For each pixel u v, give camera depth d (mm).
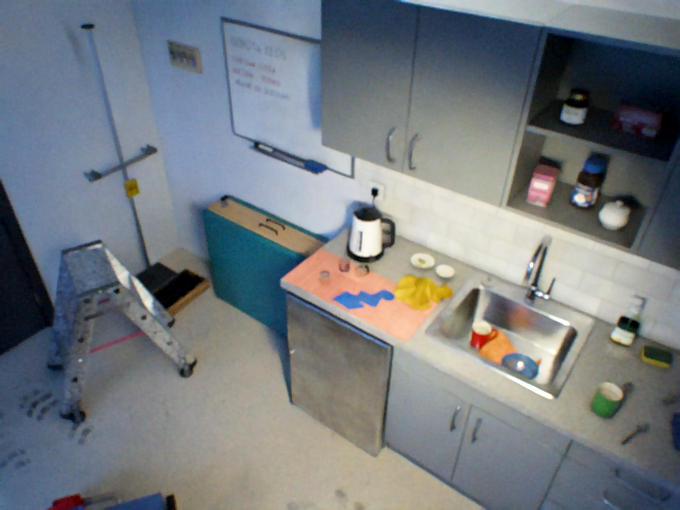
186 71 3106
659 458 1775
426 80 1868
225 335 3433
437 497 2613
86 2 2899
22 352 3310
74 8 2860
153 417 2953
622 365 2082
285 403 3032
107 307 3624
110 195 3477
